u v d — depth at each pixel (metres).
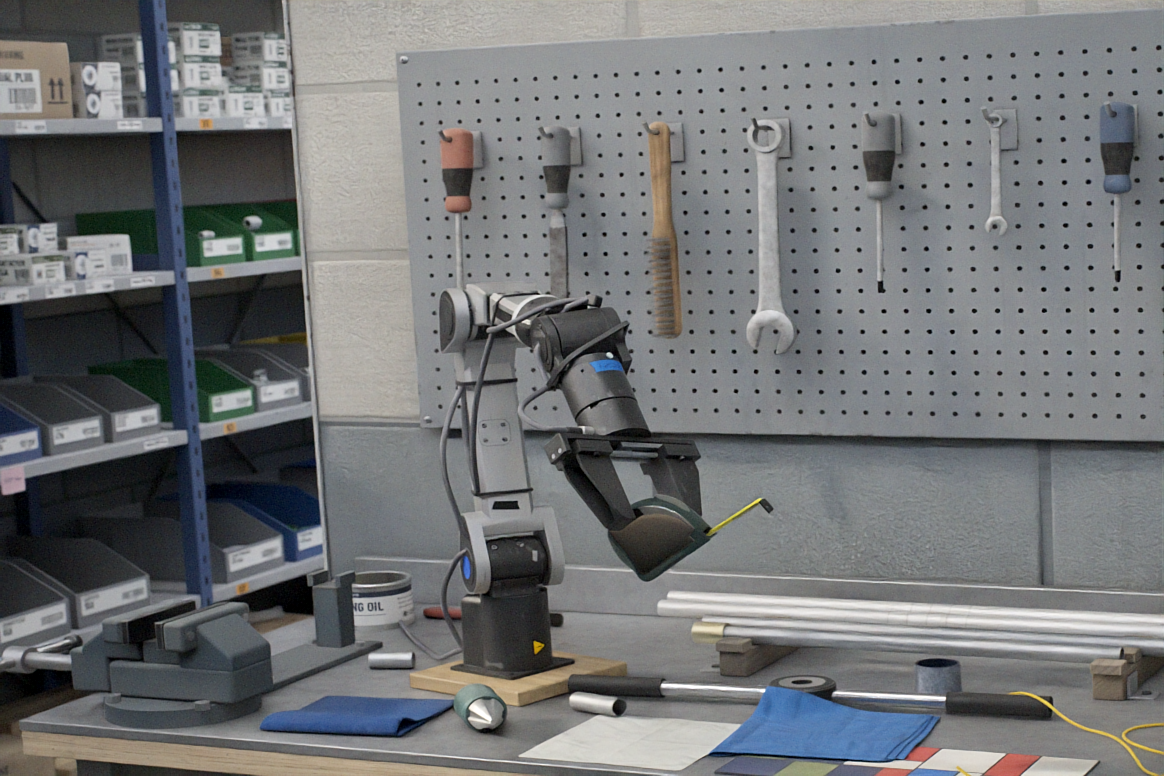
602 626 2.633
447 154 2.643
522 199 2.672
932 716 2.159
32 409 4.523
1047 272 2.436
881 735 2.095
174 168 4.617
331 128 2.781
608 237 2.635
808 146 2.523
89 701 2.363
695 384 2.618
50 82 4.317
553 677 2.325
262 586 4.905
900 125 2.476
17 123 4.208
